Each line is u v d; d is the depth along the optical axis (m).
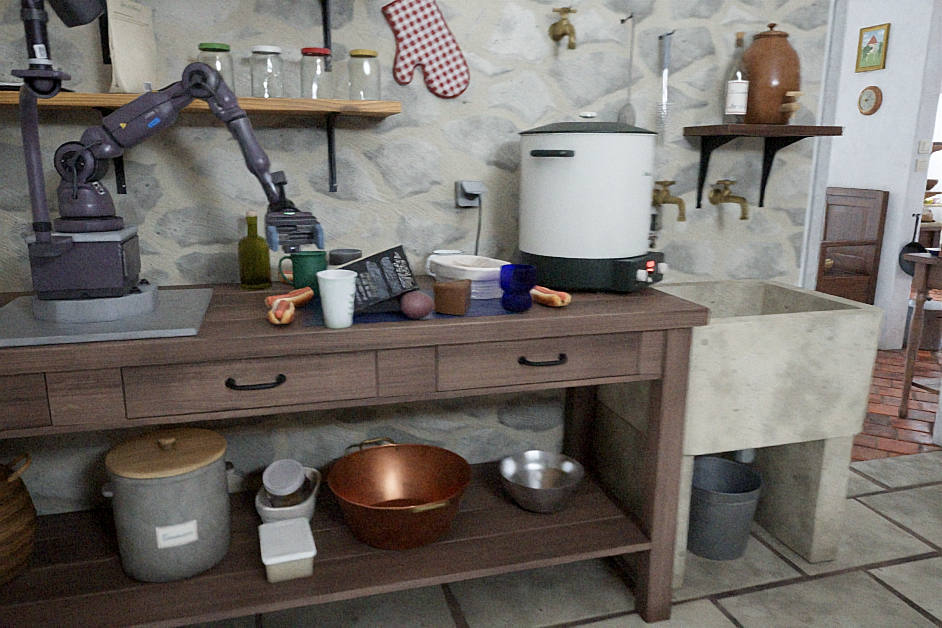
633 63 2.119
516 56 2.016
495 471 2.193
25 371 1.277
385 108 1.746
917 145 4.201
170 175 1.834
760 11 2.196
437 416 2.197
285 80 1.861
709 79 2.200
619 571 2.094
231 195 1.886
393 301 1.568
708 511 2.100
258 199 1.908
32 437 1.882
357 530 1.763
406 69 1.917
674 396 1.712
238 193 1.890
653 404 1.751
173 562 1.601
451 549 1.759
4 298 1.709
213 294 1.773
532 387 1.614
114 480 1.581
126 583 1.612
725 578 2.054
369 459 1.991
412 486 2.012
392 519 1.687
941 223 4.683
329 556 1.725
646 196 1.811
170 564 1.600
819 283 4.374
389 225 2.022
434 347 1.526
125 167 1.801
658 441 1.738
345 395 1.494
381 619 1.867
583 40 2.060
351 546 1.770
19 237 1.770
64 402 1.342
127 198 1.818
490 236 2.114
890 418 3.330
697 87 2.194
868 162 4.519
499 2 1.969
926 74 4.107
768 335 1.807
